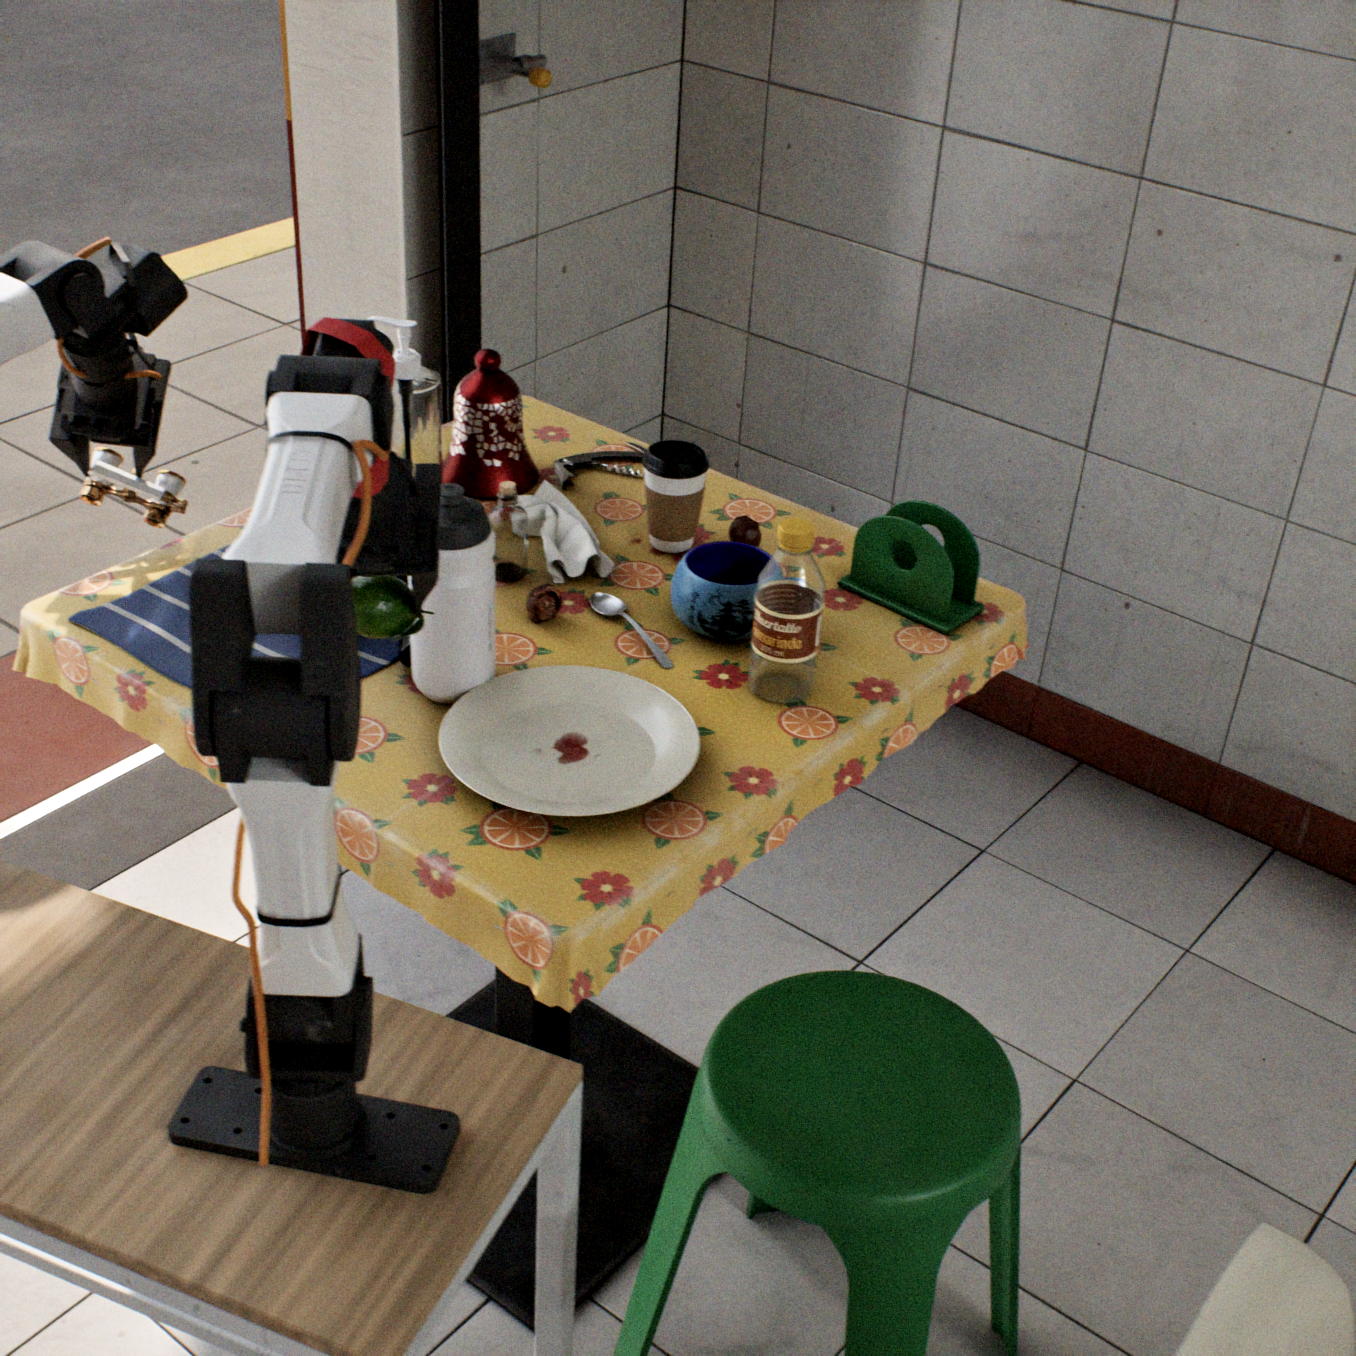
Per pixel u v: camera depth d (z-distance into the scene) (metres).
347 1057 1.242
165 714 1.566
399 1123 1.282
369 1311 1.160
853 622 1.726
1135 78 2.324
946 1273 1.995
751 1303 1.949
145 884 2.483
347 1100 1.244
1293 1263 1.041
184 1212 1.219
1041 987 2.394
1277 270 2.308
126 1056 1.337
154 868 2.512
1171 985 2.409
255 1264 1.186
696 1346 1.900
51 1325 1.884
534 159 2.596
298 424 1.143
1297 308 2.312
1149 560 2.608
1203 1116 2.211
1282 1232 1.061
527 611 1.714
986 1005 2.360
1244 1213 2.086
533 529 1.836
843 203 2.691
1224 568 2.535
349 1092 1.244
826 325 2.806
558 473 1.948
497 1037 1.372
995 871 2.596
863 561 1.757
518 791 1.465
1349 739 2.520
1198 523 2.532
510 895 1.364
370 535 1.345
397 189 2.420
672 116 2.808
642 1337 1.757
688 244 2.915
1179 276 2.398
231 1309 1.168
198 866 2.520
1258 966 2.450
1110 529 2.628
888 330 2.735
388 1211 1.228
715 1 2.688
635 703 1.570
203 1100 1.292
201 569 1.027
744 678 1.634
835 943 2.448
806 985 1.728
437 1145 1.267
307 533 1.061
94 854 2.532
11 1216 1.222
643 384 3.029
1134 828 2.698
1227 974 2.433
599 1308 1.934
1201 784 2.711
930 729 2.894
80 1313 1.898
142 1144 1.267
